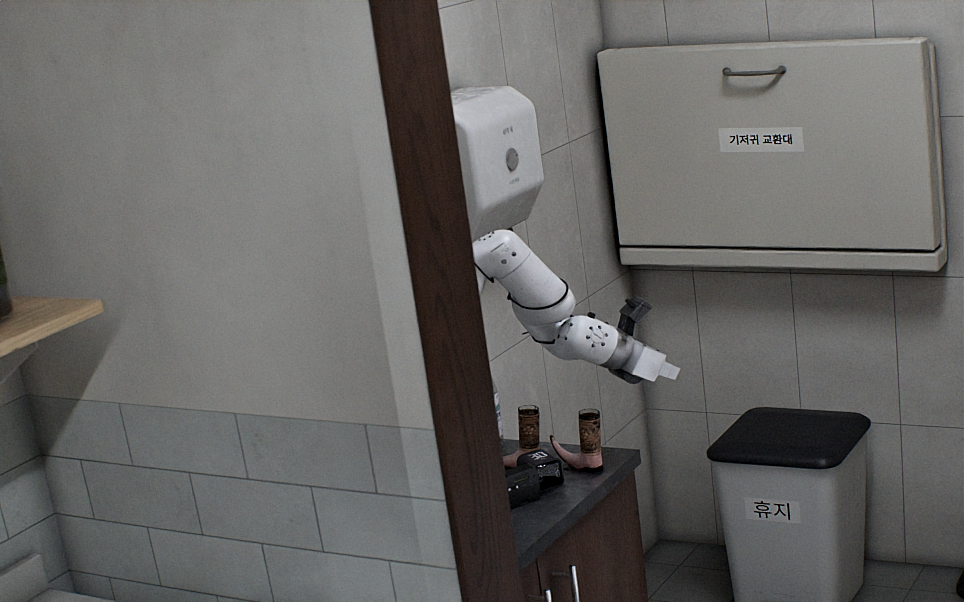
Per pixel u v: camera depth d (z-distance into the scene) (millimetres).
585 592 2807
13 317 1977
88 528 2272
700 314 3939
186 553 2187
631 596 2979
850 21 3504
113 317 2100
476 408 1959
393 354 1894
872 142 3467
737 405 3974
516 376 3499
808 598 3627
